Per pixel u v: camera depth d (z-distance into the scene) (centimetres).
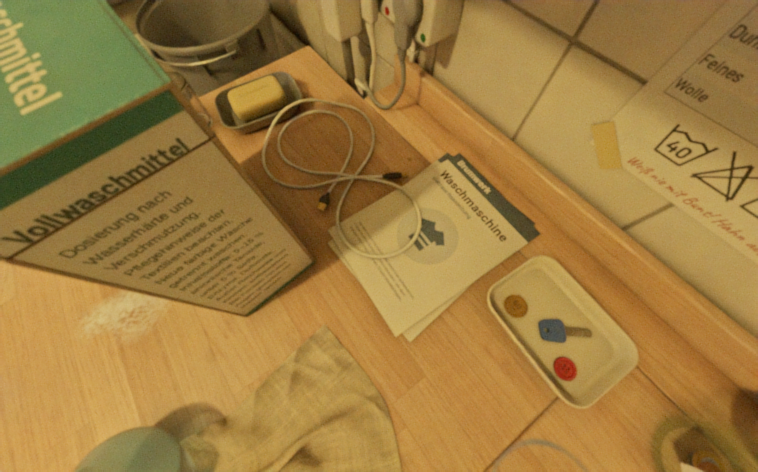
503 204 33.2
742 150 18.0
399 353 27.7
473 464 24.0
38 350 29.1
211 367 27.8
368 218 33.1
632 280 28.3
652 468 23.4
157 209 13.6
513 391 26.1
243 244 20.3
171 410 26.4
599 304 28.9
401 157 37.6
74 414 26.6
